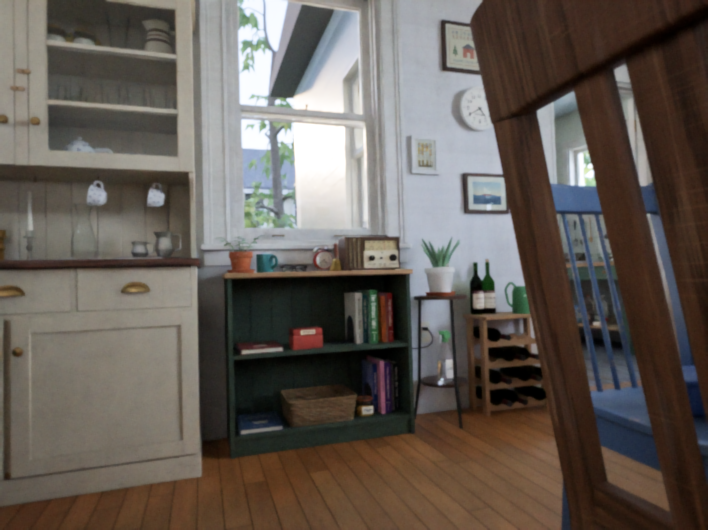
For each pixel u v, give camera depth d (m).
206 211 2.292
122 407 1.764
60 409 1.703
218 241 2.315
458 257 2.739
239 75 2.508
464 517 1.470
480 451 2.020
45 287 1.713
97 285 1.764
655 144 0.296
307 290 2.448
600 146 0.332
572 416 0.429
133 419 1.774
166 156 1.995
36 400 1.682
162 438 1.802
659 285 0.328
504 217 2.847
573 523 0.456
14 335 1.663
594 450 0.435
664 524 0.366
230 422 2.022
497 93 0.413
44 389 1.691
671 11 0.258
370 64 2.710
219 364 2.309
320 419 2.168
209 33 2.345
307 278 2.451
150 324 1.799
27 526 1.499
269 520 1.487
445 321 2.695
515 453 1.986
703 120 0.268
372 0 2.661
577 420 0.429
